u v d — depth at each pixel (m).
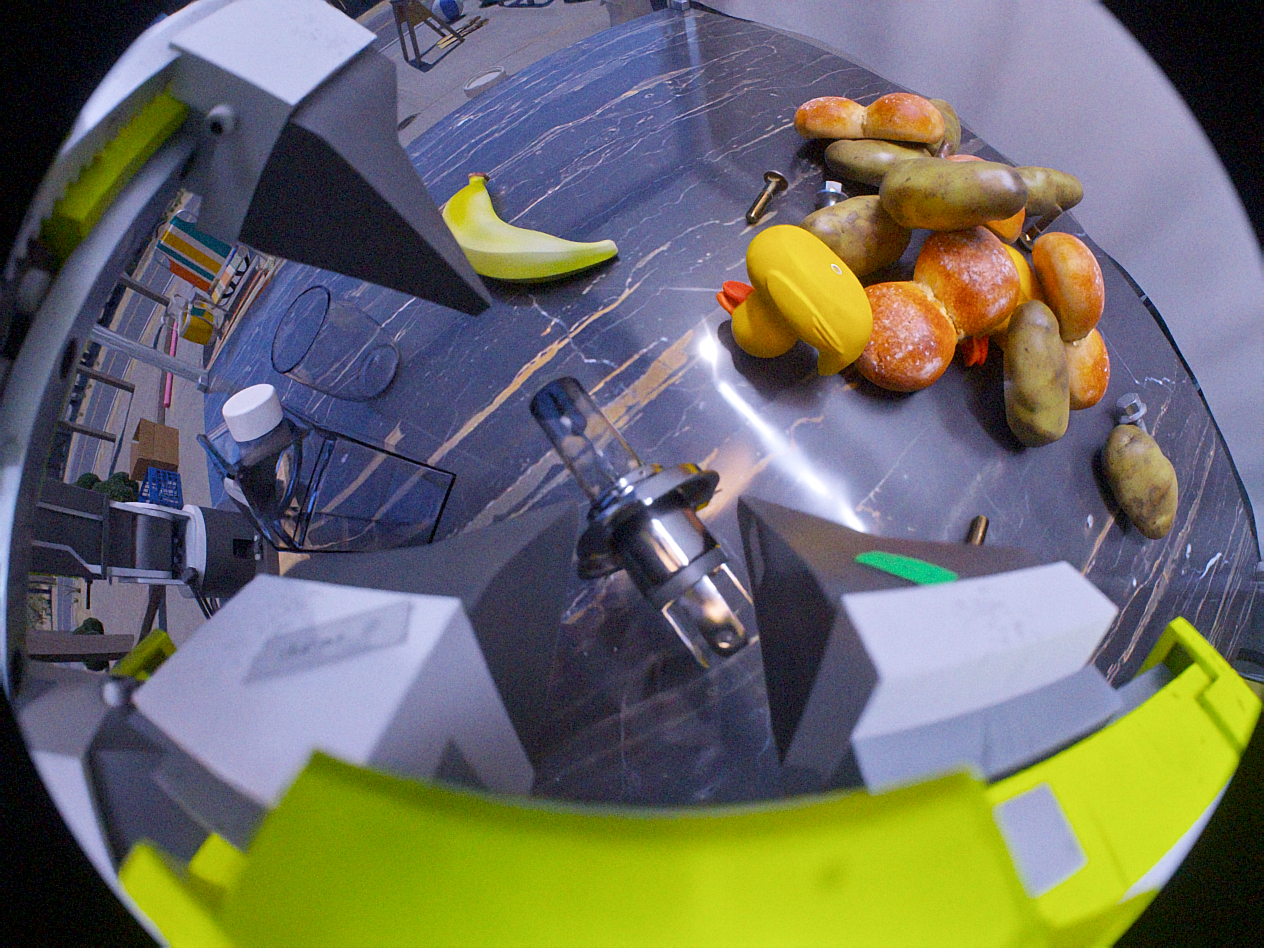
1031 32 0.106
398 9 1.817
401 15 1.896
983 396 0.228
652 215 0.304
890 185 0.180
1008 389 0.191
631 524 0.089
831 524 0.067
